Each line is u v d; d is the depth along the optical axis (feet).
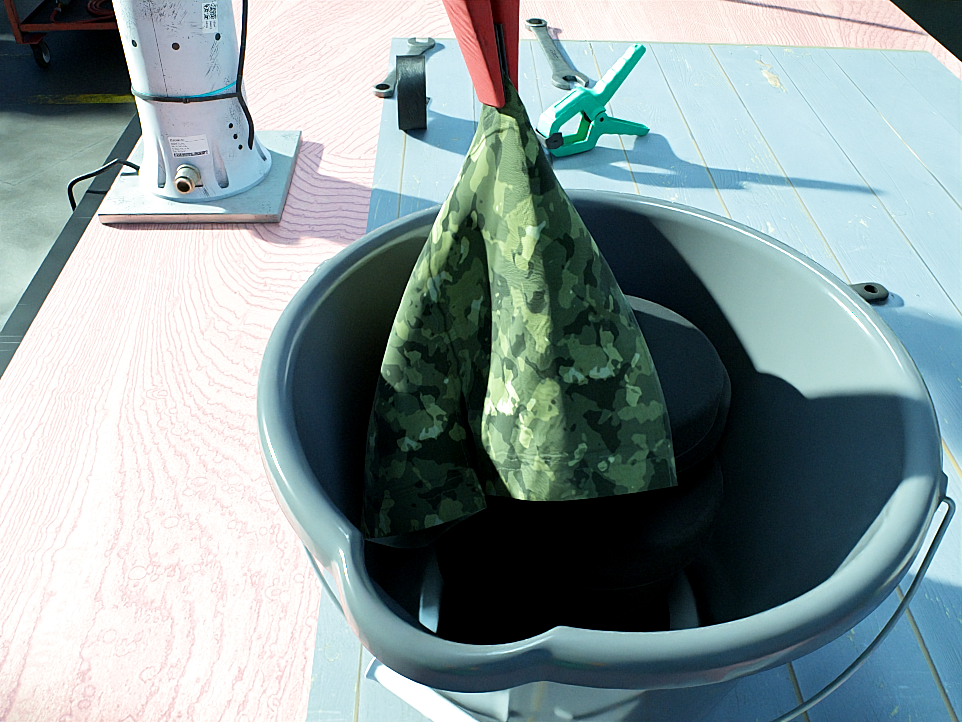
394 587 1.948
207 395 2.479
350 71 4.253
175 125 3.046
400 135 3.731
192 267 2.957
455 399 1.501
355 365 1.700
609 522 1.486
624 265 1.888
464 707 1.468
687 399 1.505
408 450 1.491
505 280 1.319
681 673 1.025
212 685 1.807
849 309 1.564
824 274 1.629
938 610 1.982
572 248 1.259
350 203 3.298
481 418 1.460
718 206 3.347
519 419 1.370
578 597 1.467
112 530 2.106
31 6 11.963
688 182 3.484
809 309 1.650
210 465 2.277
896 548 1.143
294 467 1.229
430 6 5.001
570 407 1.325
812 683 1.839
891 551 1.139
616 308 1.320
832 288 1.604
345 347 1.654
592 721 1.349
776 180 3.520
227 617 1.933
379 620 1.045
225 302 2.812
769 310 1.736
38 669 1.818
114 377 2.526
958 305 2.900
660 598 1.770
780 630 1.047
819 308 1.628
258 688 1.806
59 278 2.893
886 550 1.140
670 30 4.809
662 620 1.805
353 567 1.103
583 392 1.318
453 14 1.124
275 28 4.686
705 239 1.782
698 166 3.590
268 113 3.877
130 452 2.303
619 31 4.770
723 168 3.583
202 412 2.426
